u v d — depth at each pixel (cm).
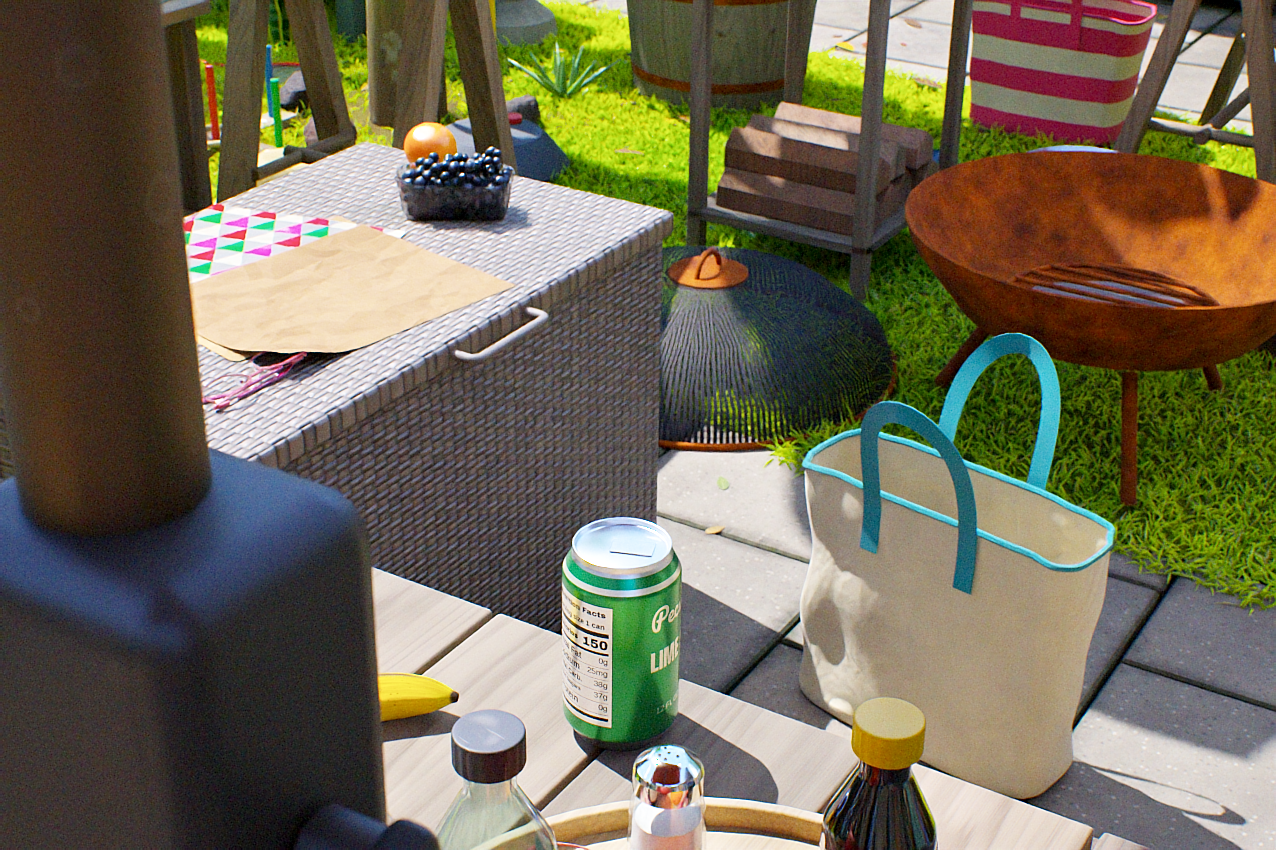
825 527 223.8
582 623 101.1
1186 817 216.2
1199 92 469.2
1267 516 277.8
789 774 103.4
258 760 36.2
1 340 34.4
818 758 104.7
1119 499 281.4
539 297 215.8
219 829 36.0
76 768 36.3
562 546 238.3
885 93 465.4
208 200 349.1
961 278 272.0
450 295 213.3
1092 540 212.1
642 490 253.8
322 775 38.3
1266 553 269.7
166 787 35.2
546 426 227.1
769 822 94.7
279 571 35.7
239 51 325.8
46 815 37.6
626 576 99.5
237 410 187.3
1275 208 300.6
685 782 85.4
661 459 292.3
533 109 432.1
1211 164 417.6
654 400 250.1
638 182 405.3
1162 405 307.9
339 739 38.5
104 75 32.0
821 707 233.8
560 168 403.8
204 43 491.2
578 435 234.5
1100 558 205.5
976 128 440.1
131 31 32.1
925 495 227.6
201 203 347.6
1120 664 243.8
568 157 414.1
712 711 108.6
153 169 33.4
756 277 349.4
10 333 34.1
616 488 247.1
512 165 334.7
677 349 299.2
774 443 295.9
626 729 103.5
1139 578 262.9
